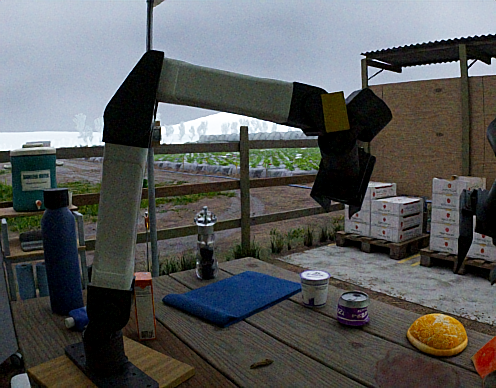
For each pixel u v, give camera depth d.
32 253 2.046
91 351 0.528
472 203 0.559
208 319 0.782
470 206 0.551
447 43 3.718
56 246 0.773
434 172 3.912
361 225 3.986
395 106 4.233
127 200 0.524
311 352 0.655
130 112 0.493
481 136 3.451
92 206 6.989
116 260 0.526
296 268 3.481
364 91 0.579
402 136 4.197
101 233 0.521
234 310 0.826
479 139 3.472
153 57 0.491
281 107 0.542
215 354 0.656
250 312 0.816
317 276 0.853
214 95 0.532
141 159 0.516
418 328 0.650
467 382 0.511
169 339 0.708
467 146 3.551
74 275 0.802
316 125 0.547
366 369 0.588
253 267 1.144
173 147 3.347
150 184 2.239
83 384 0.518
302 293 0.861
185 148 3.415
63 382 0.516
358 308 0.733
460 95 3.588
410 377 0.550
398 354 0.625
